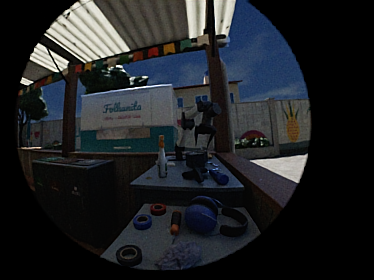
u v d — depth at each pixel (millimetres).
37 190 1391
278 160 4603
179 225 369
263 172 564
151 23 1664
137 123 3869
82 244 1138
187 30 1795
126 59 1751
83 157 1796
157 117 3797
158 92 3867
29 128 6013
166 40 2002
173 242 304
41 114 9499
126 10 1457
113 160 1634
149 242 319
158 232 362
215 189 505
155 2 1350
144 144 3790
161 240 327
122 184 1613
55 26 1470
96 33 1753
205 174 692
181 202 556
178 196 553
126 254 269
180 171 781
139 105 3913
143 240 327
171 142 3647
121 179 1620
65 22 1469
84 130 4221
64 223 1236
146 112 3850
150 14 1536
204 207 361
